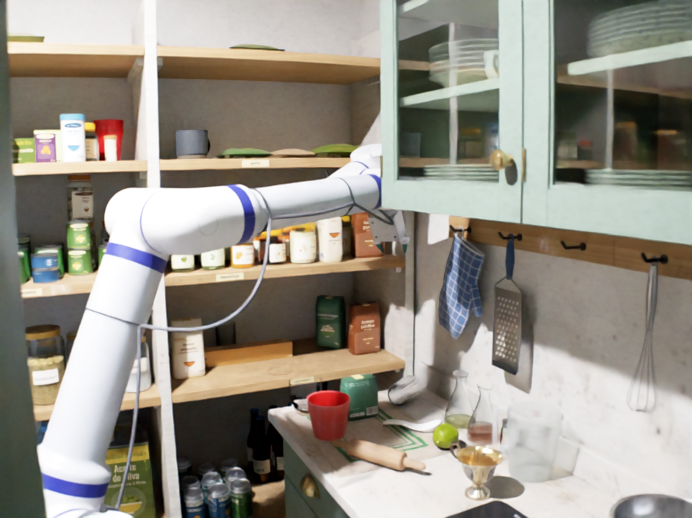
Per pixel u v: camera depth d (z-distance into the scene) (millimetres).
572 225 830
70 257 1586
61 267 1580
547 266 1344
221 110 1952
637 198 724
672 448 1054
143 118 1558
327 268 1747
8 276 462
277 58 1611
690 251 984
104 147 1708
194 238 1026
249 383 1697
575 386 1282
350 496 1200
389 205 1320
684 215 663
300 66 1714
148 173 1518
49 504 984
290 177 2077
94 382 1046
